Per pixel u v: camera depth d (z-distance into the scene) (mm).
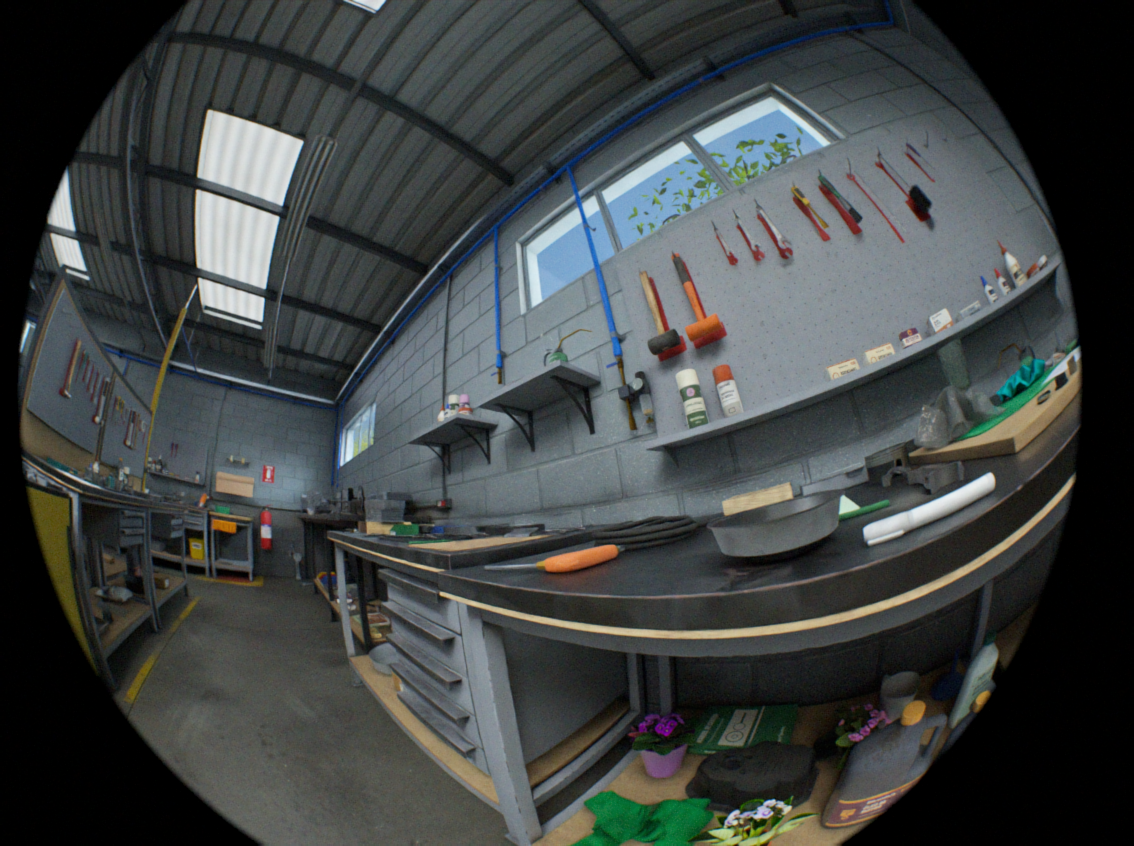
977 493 71
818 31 509
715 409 887
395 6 737
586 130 1466
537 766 475
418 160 1902
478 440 1704
